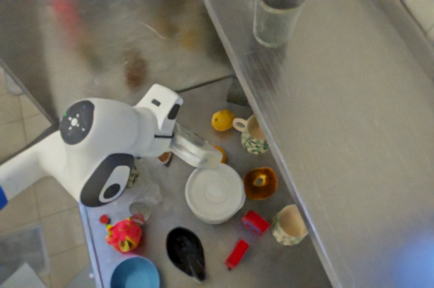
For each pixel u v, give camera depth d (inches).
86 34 33.78
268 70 24.46
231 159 44.16
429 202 20.95
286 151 22.15
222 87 48.17
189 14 36.10
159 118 25.44
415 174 21.61
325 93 23.78
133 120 23.36
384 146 22.31
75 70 37.53
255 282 38.67
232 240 40.38
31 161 24.49
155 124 25.06
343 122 22.95
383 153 22.13
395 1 25.14
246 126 41.53
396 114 23.19
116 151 23.13
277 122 22.92
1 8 28.46
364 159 21.97
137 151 24.81
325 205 20.84
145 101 26.46
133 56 38.71
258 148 42.88
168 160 43.54
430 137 22.57
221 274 38.97
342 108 23.34
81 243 73.35
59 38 33.09
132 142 23.57
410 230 20.31
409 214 20.67
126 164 23.57
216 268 39.20
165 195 42.35
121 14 33.13
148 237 40.45
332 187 21.27
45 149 24.74
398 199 21.01
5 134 82.76
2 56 32.66
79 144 21.31
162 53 39.92
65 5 30.23
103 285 38.47
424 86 24.03
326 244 19.99
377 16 26.35
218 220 37.18
